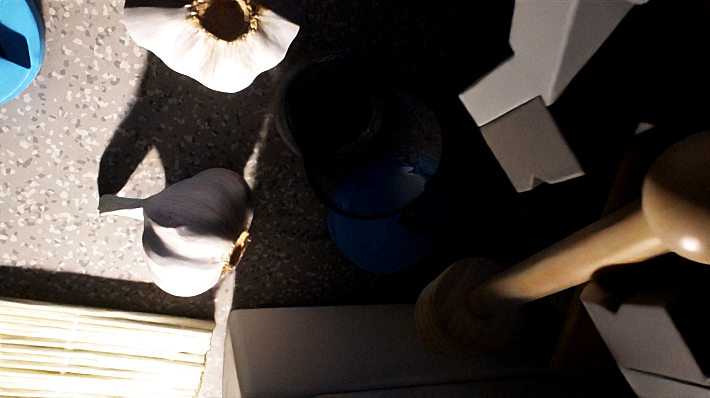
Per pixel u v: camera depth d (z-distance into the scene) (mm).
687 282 65
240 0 216
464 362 307
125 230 310
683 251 55
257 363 285
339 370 288
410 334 325
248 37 221
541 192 275
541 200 274
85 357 321
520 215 289
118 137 293
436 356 309
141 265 320
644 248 65
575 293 240
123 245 313
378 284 367
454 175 354
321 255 348
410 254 341
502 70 65
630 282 74
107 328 316
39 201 293
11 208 291
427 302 142
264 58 229
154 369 334
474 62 331
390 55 316
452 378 296
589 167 63
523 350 325
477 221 332
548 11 54
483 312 124
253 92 303
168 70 288
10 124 277
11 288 305
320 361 293
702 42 209
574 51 56
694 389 65
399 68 320
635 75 65
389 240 333
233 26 218
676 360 65
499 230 307
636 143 218
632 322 69
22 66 252
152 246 268
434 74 327
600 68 63
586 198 244
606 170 234
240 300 344
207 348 335
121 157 296
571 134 63
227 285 338
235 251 293
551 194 267
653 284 69
